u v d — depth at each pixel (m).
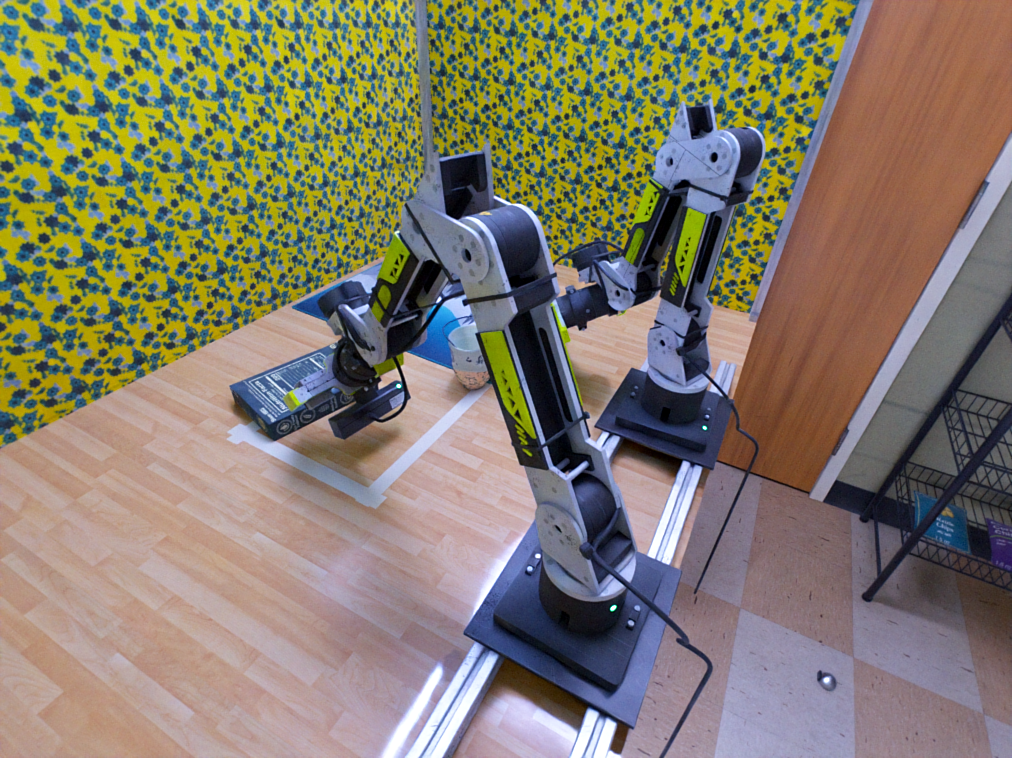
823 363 1.645
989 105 1.179
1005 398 1.467
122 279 0.829
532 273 0.451
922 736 1.284
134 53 0.750
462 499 0.726
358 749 0.481
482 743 0.491
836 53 0.919
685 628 1.475
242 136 0.931
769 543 1.729
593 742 0.474
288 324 1.073
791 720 1.297
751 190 0.645
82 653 0.535
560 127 1.206
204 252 0.935
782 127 1.010
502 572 0.597
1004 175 1.219
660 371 0.790
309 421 0.829
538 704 0.520
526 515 0.710
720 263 1.197
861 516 1.828
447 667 0.544
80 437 0.781
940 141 1.248
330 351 0.940
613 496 0.499
